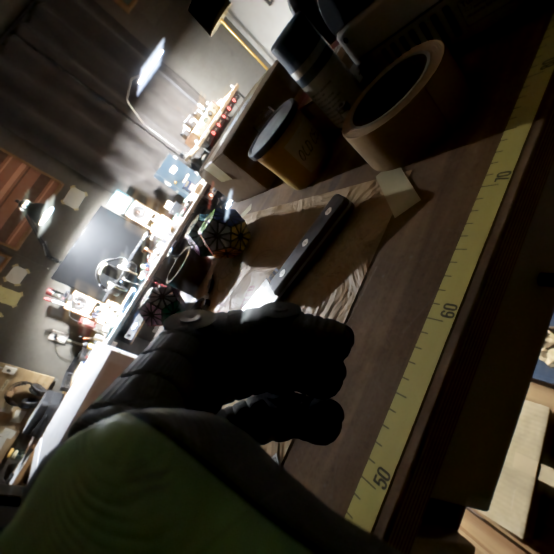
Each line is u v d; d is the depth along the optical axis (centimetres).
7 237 205.7
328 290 26.9
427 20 28.7
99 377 95.4
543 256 23.1
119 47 227.6
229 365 9.8
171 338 7.4
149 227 233.2
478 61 27.2
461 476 19.7
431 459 15.6
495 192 19.1
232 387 9.5
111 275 197.3
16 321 216.6
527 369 23.4
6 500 40.2
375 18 30.8
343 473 17.5
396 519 14.6
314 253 30.3
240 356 8.8
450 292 18.0
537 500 47.1
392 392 17.7
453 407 16.3
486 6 25.5
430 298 18.9
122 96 235.6
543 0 23.8
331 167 39.5
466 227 19.4
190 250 57.9
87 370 116.0
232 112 282.9
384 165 28.7
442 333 17.2
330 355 8.2
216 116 219.7
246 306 36.4
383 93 30.8
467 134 23.6
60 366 232.2
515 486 47.6
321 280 28.5
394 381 17.9
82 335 237.8
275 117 41.5
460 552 20.5
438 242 20.6
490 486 21.9
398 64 28.5
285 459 21.2
